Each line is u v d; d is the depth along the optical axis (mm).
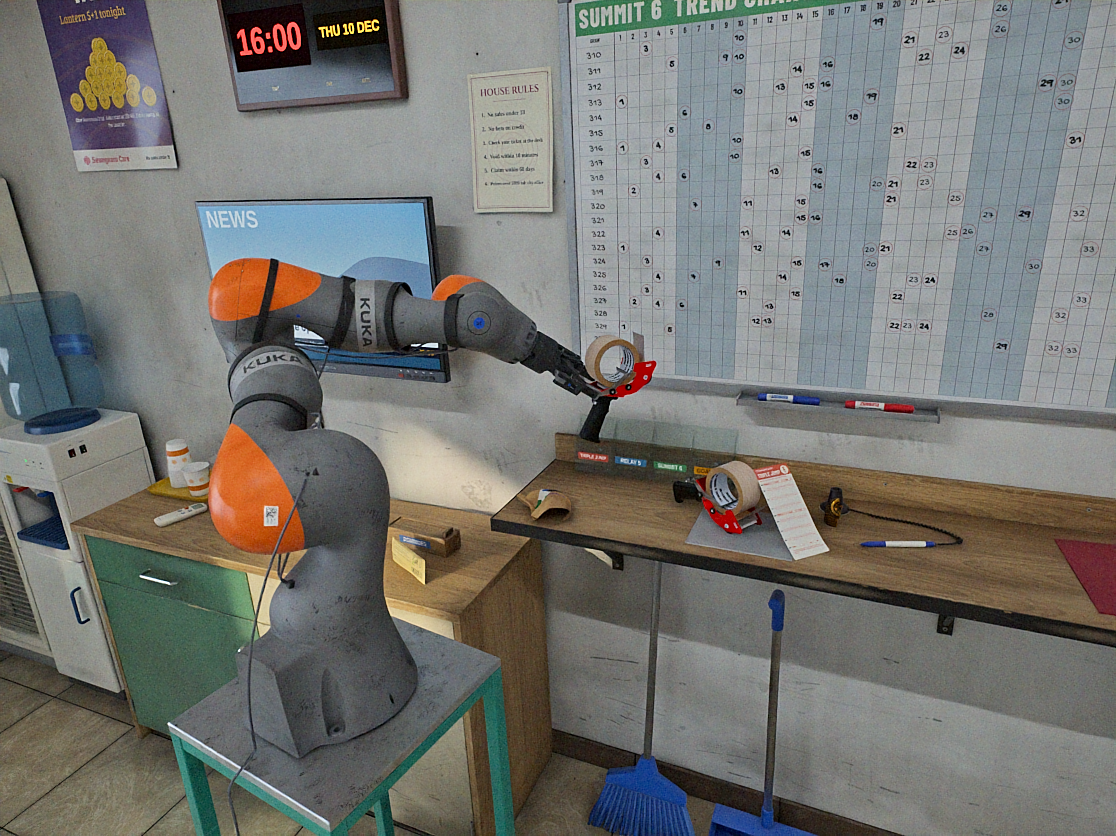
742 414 1663
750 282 1545
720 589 1833
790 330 1544
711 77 1450
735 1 1392
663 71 1483
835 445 1599
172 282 2279
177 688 2203
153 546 1994
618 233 1628
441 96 1715
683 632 1920
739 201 1503
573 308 1728
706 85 1459
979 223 1347
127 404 2564
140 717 2346
